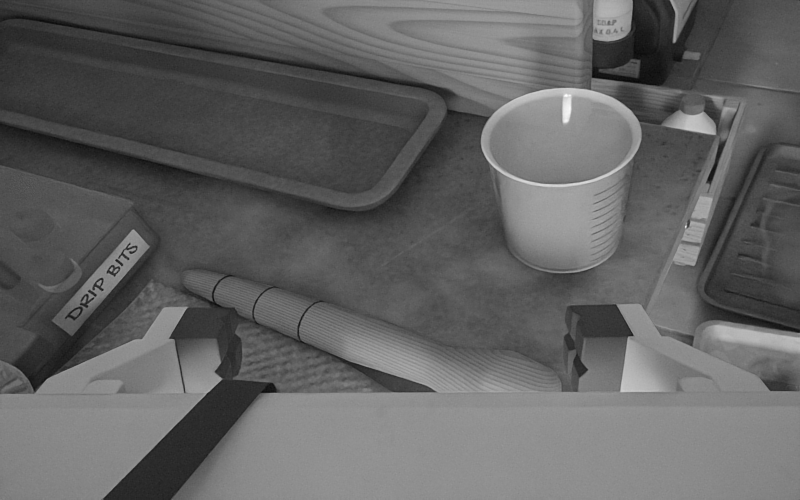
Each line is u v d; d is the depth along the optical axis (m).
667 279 1.285
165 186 0.419
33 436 0.108
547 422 0.109
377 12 0.372
